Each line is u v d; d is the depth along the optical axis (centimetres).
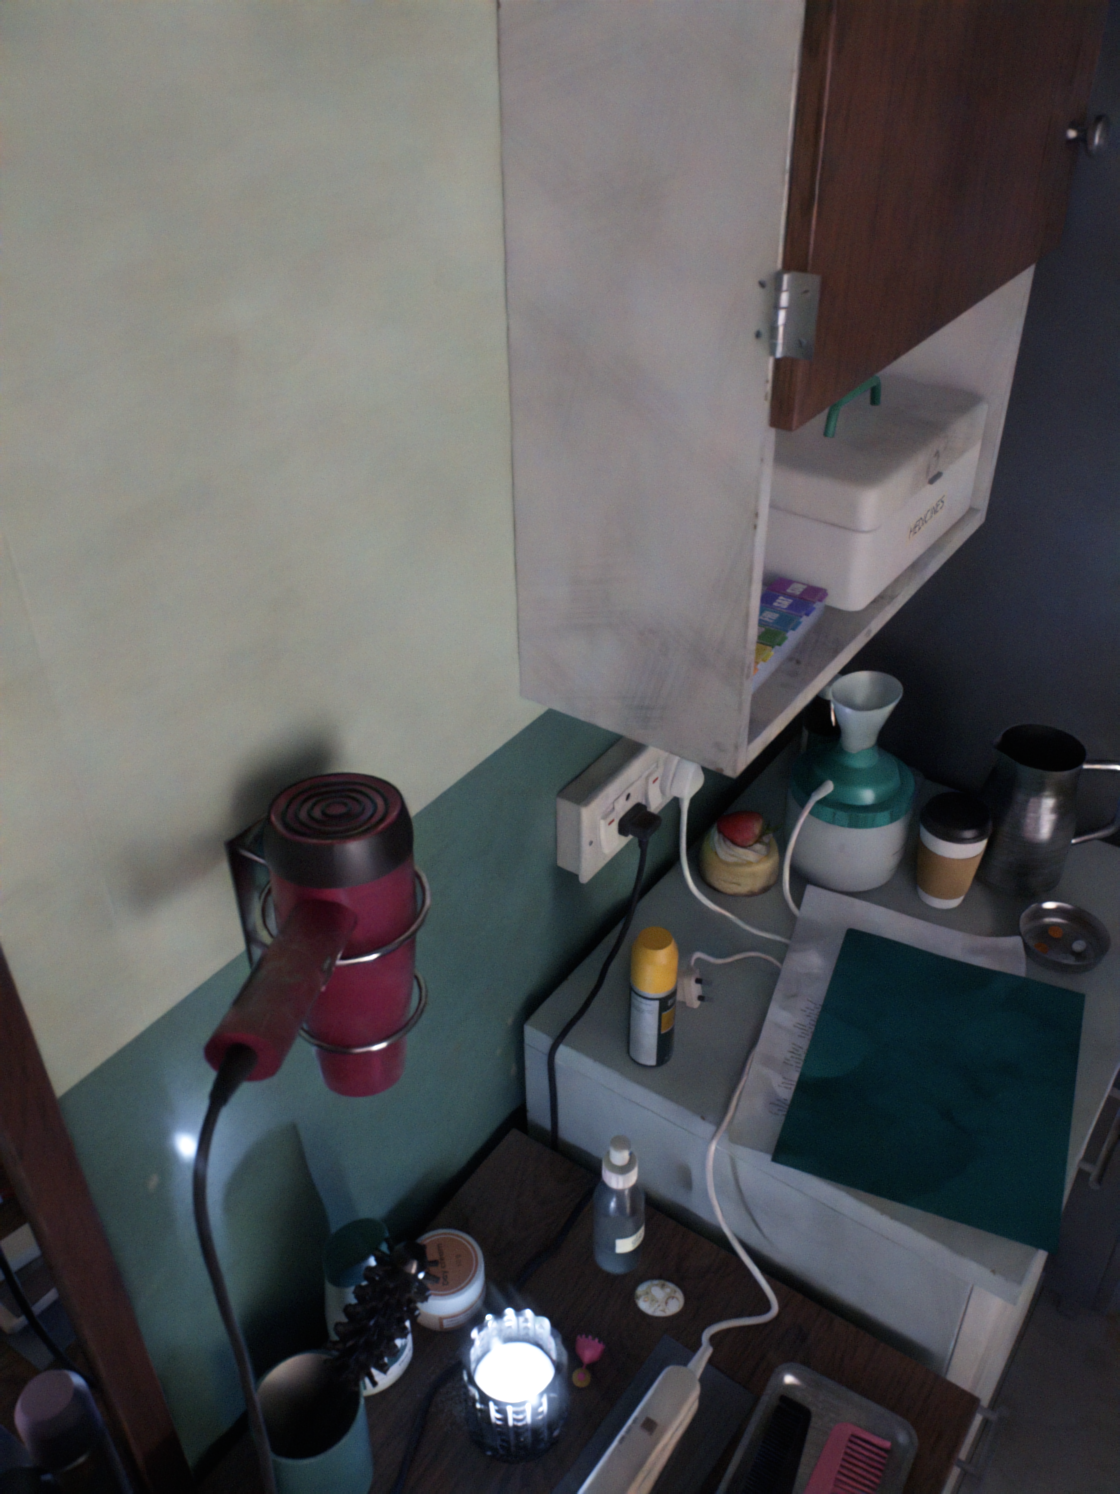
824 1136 102.4
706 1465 93.1
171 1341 86.4
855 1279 102.6
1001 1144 101.7
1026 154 90.7
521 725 98.3
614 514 82.8
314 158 63.4
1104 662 126.6
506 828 101.7
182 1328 87.0
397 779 86.9
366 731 82.2
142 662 64.8
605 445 80.5
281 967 62.9
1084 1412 169.8
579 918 118.7
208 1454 95.2
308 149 62.9
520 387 82.2
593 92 69.5
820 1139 102.2
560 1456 94.0
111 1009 71.1
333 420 70.5
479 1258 102.3
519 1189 112.6
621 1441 90.0
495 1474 93.0
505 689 94.7
